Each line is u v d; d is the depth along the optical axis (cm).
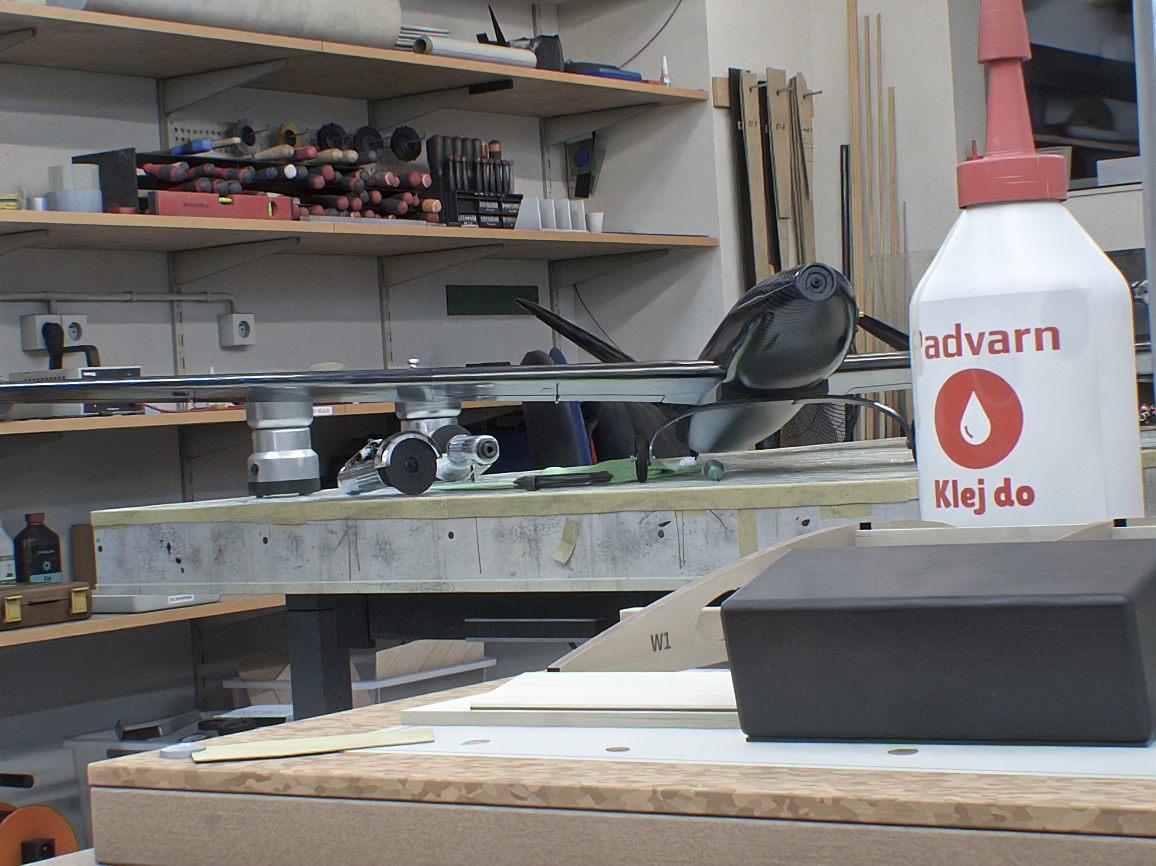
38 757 514.6
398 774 40.7
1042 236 68.5
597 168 672.0
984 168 69.3
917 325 70.2
